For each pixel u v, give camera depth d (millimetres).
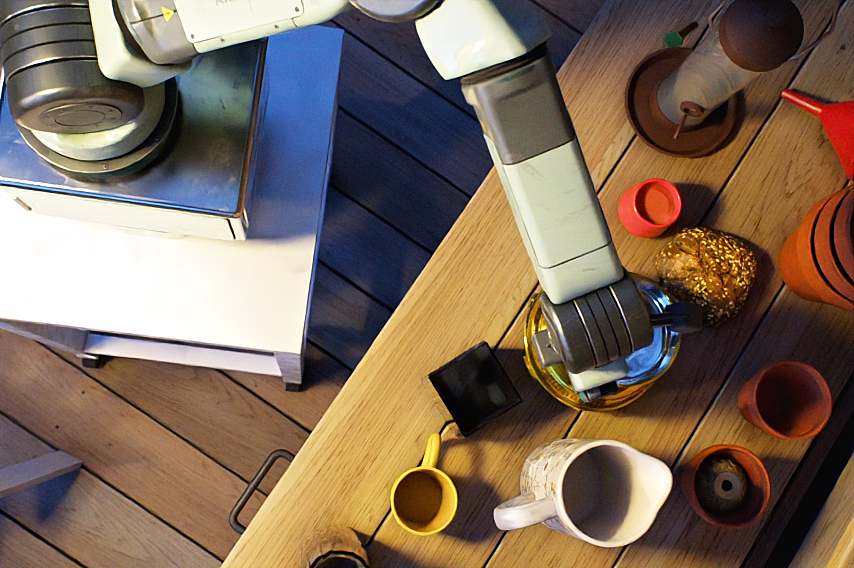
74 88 936
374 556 1215
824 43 1369
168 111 1109
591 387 969
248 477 2090
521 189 813
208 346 2120
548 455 1152
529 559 1233
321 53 1418
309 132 1400
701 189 1323
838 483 1273
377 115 2228
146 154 1100
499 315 1273
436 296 1268
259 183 1383
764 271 1315
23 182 1116
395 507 1222
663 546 1251
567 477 1244
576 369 855
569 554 1238
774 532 1301
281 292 1364
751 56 1077
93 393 2084
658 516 1256
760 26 1070
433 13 788
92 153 1062
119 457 2071
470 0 772
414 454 1237
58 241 1345
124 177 1126
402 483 1227
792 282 1287
